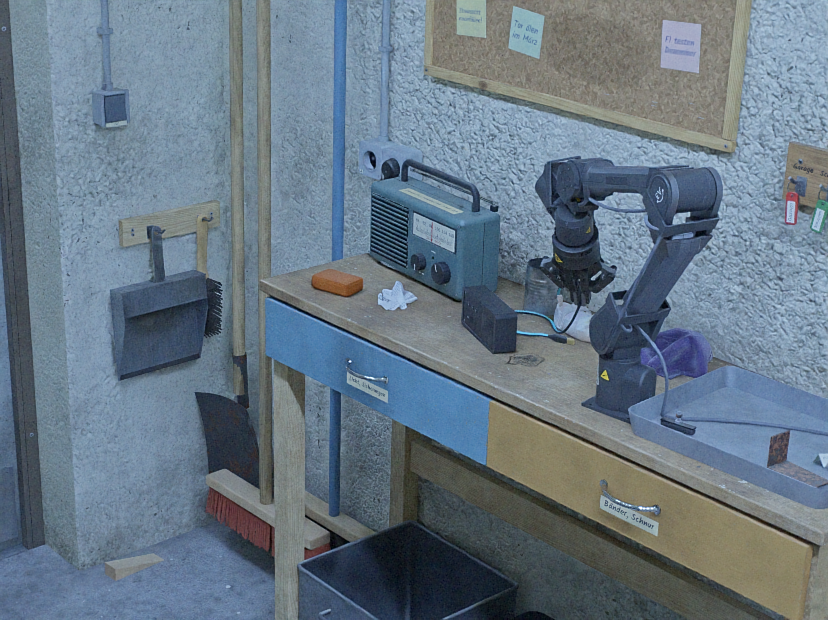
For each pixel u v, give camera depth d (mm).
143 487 3543
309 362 2695
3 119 3201
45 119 3129
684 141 2425
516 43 2640
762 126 2306
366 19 2953
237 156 3256
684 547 2107
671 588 2624
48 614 3313
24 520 3544
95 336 3327
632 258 2569
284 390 2820
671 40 2383
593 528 2763
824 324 2302
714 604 2556
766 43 2271
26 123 3197
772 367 2396
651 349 2419
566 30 2546
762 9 2260
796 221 2248
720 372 2338
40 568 3494
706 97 2358
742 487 2033
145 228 3309
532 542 2925
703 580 2607
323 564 3011
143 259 3353
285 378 2809
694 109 2381
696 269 2469
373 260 2882
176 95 3286
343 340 2604
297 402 2840
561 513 2813
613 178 2157
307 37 3106
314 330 2662
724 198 2394
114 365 3386
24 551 3562
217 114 3377
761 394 2315
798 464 2100
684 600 2607
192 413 3581
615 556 2712
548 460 2278
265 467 3347
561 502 2277
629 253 2570
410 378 2487
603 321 2195
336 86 2956
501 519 2981
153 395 3485
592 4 2491
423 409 2479
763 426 2216
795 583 1972
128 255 3325
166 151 3313
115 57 3157
